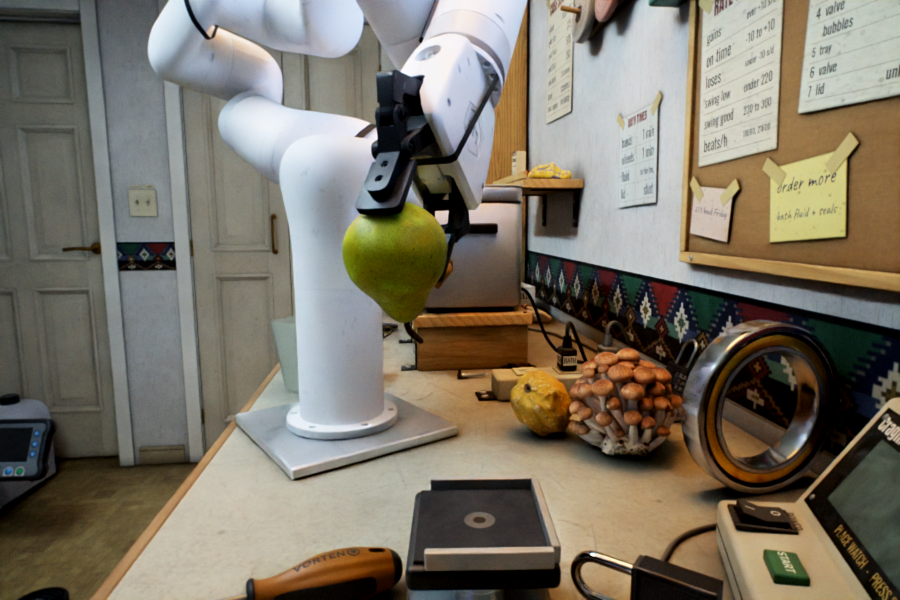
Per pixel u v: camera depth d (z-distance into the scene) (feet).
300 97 8.354
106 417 8.945
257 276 8.603
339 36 2.089
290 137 2.102
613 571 1.277
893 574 0.925
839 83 1.612
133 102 8.087
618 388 1.833
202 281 8.529
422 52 1.388
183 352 8.587
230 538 1.418
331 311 1.945
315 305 1.950
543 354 3.365
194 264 8.483
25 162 8.338
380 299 1.230
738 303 2.180
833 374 1.637
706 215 2.307
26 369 8.707
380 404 2.105
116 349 8.463
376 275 1.172
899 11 1.420
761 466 1.619
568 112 4.174
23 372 8.692
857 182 1.568
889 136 1.465
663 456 1.900
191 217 8.390
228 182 8.400
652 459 1.877
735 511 1.274
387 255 1.152
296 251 1.971
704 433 1.544
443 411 2.365
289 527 1.469
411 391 2.645
